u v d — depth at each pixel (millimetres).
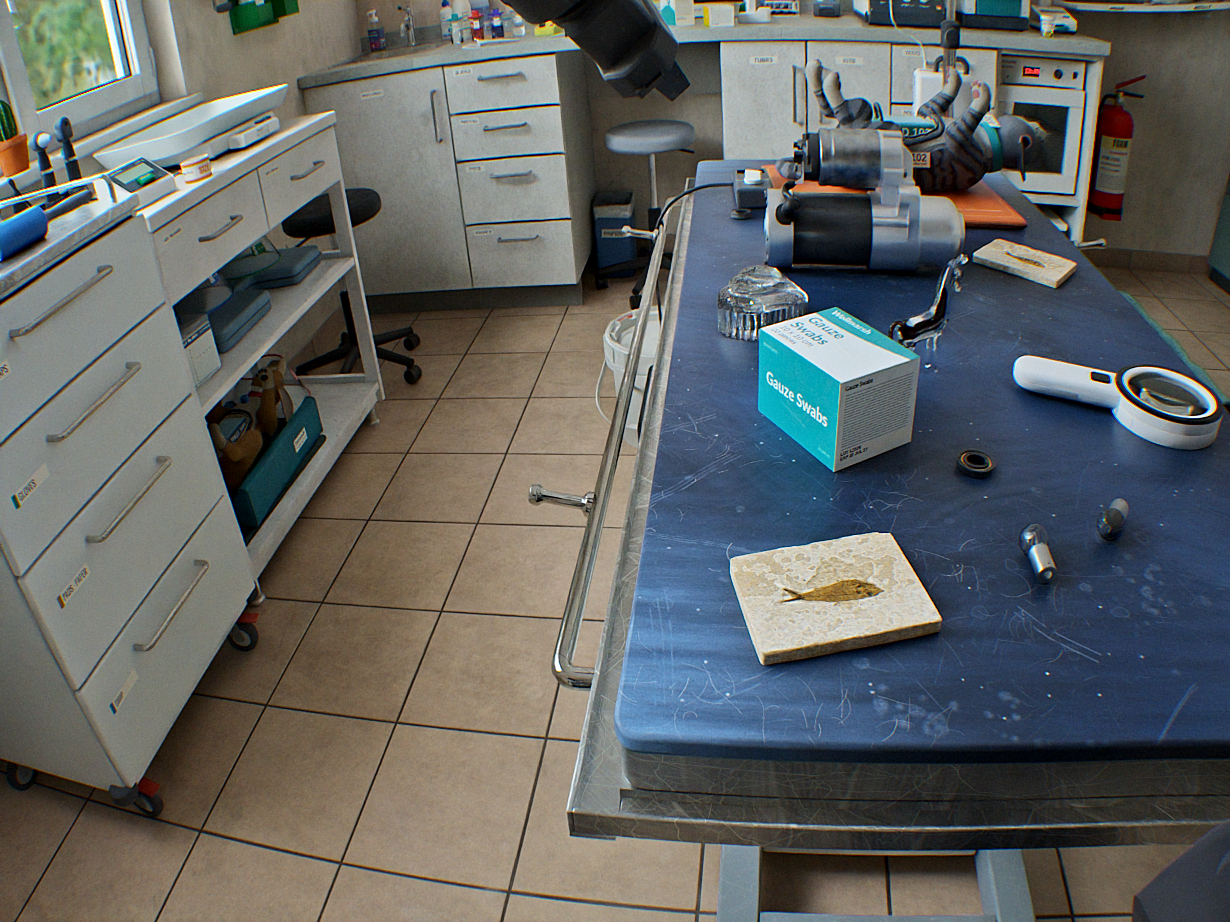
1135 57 2536
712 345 870
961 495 617
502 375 2649
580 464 2180
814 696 482
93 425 1197
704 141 3125
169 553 1404
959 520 593
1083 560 538
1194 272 2868
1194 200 2735
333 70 2681
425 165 2793
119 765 1252
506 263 2932
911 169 924
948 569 553
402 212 2902
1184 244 2832
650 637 540
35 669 1160
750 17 2429
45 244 1095
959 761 439
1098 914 1029
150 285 1320
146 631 1337
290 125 1960
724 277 1023
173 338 1396
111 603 1246
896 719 458
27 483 1056
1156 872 1056
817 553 570
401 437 2406
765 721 472
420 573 1893
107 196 1420
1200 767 411
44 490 1092
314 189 1988
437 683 1611
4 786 1458
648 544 617
